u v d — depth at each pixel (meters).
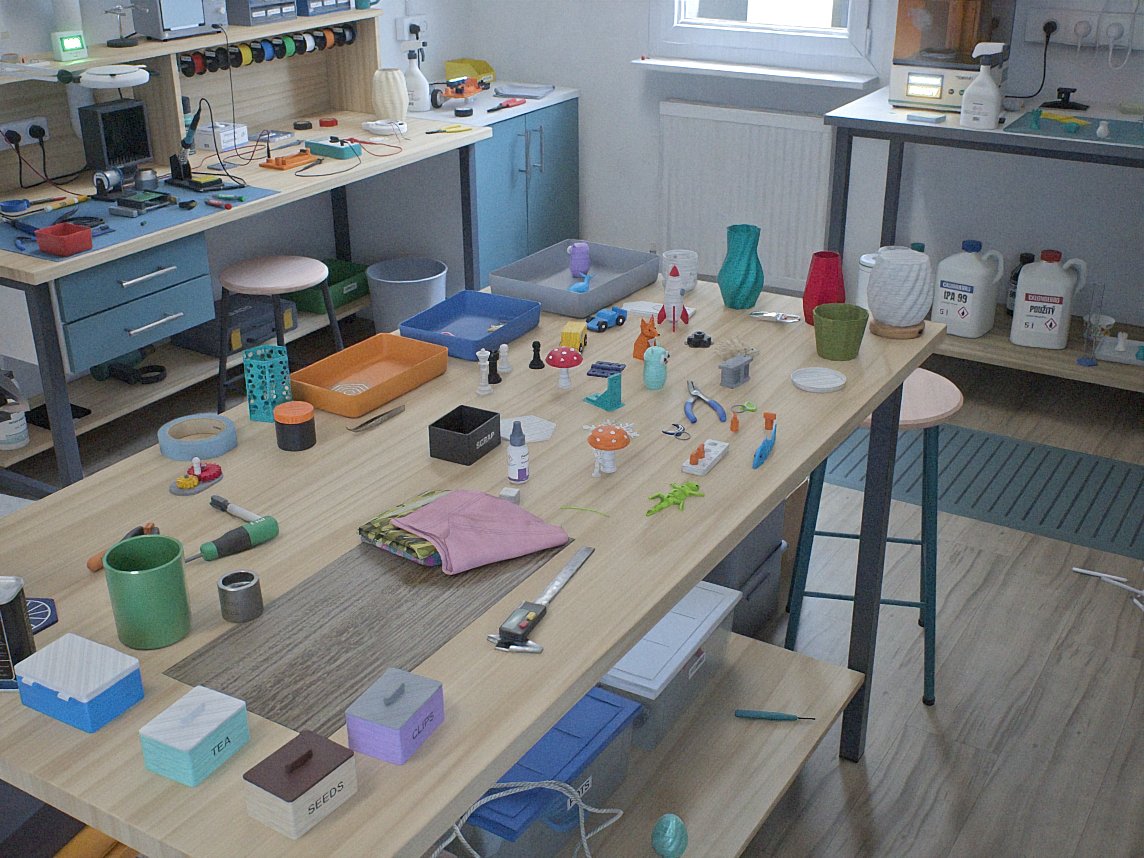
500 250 4.765
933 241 4.610
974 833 2.424
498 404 1.973
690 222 4.963
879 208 4.670
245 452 1.829
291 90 4.484
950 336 4.223
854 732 2.581
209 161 3.946
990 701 2.787
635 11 4.894
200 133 4.071
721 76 4.647
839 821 2.456
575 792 1.999
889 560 3.322
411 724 1.218
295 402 1.851
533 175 4.843
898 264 2.158
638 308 2.339
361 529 1.584
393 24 4.884
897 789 2.536
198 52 3.875
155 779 1.202
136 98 3.865
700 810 2.162
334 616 1.446
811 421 1.907
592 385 2.036
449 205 4.574
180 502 1.695
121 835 1.164
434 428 1.787
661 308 2.270
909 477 3.730
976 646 2.973
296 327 4.337
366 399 1.929
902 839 2.411
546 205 4.963
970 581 3.227
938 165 4.504
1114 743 2.657
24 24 3.598
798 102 4.687
